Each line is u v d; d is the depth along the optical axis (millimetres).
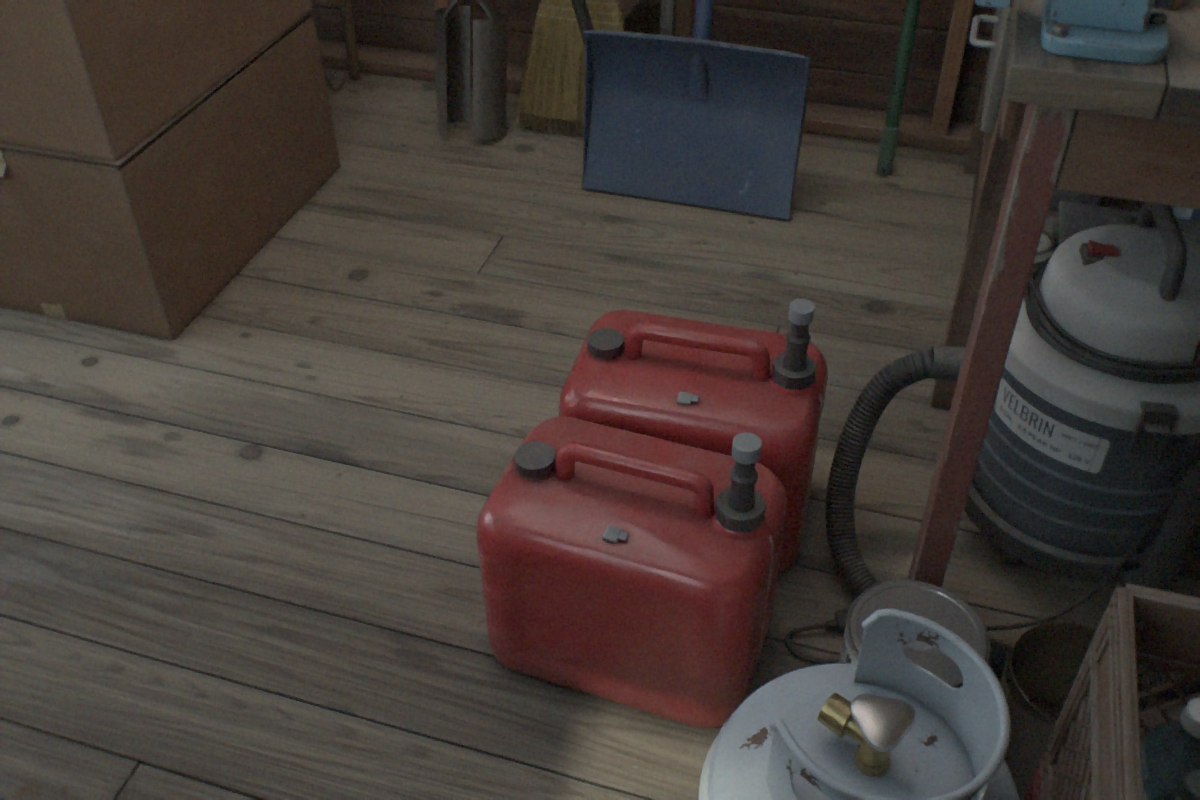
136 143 1930
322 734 1485
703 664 1379
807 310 1484
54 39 1766
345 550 1727
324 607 1644
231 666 1567
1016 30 1092
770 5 2639
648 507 1396
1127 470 1440
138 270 2030
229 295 2235
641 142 2463
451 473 1851
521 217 2443
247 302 2217
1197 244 1436
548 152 2658
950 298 2204
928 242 2354
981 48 2556
